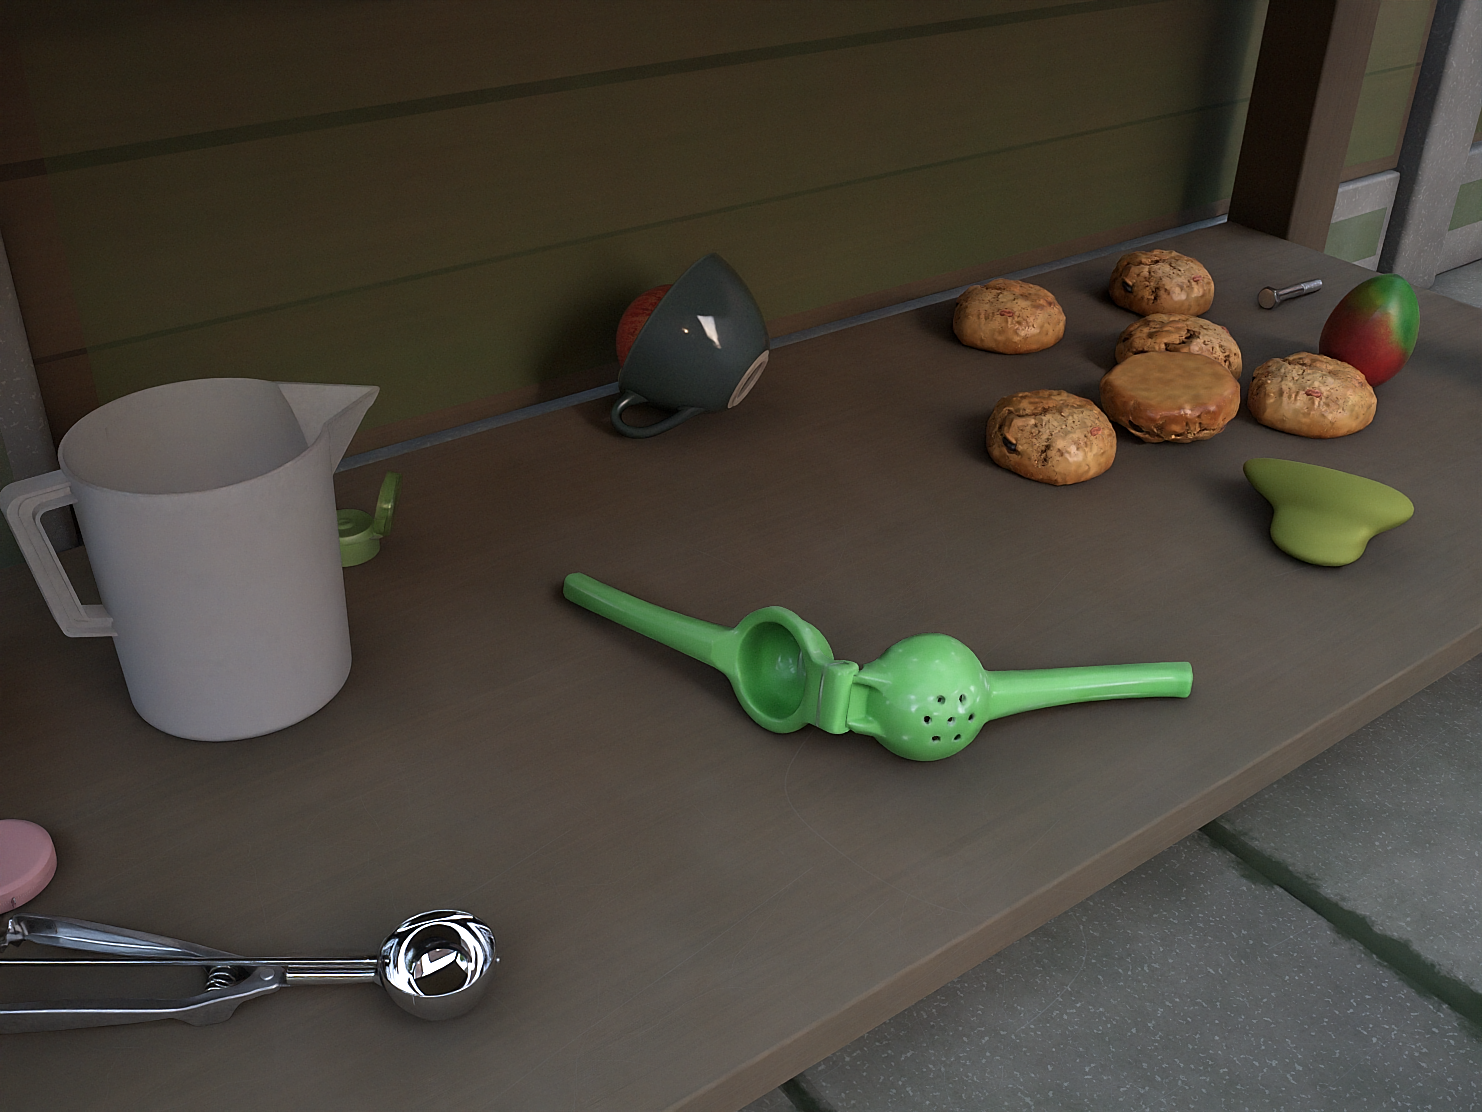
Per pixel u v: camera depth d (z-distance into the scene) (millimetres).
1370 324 1009
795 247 1154
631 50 987
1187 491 924
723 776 679
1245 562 852
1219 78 1380
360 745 693
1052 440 914
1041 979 819
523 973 575
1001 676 690
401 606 794
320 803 657
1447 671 800
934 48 1149
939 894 617
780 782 677
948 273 1273
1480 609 814
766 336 971
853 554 850
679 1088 530
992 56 1191
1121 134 1330
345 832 641
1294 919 861
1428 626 798
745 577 827
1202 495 920
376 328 964
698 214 1082
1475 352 1127
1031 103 1242
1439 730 1019
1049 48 1226
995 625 791
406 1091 526
